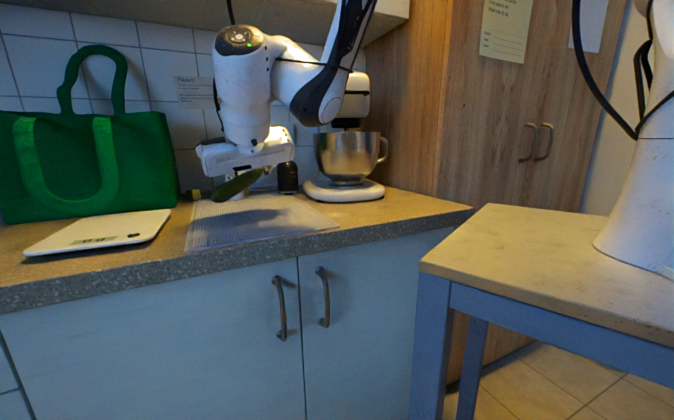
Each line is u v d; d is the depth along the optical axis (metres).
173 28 0.828
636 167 0.317
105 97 0.799
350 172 0.742
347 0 0.372
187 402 0.521
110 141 0.573
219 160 0.548
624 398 1.127
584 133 1.112
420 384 0.371
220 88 0.420
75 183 0.640
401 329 0.729
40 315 0.395
